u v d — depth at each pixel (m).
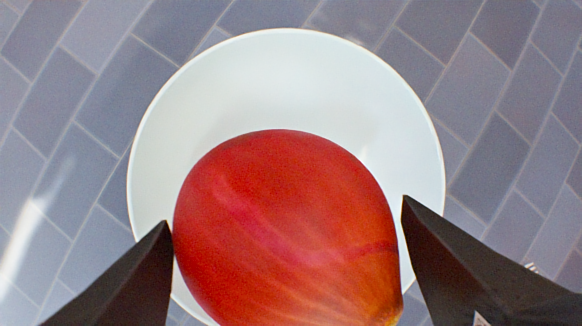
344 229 0.091
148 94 0.370
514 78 0.389
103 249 0.370
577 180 0.396
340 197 0.095
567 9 0.392
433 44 0.383
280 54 0.308
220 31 0.372
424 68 0.383
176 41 0.370
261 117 0.352
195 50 0.371
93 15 0.365
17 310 0.365
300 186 0.094
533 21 0.389
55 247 0.367
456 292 0.079
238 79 0.322
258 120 0.353
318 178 0.096
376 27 0.380
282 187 0.094
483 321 0.067
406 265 0.303
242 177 0.098
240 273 0.090
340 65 0.310
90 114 0.367
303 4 0.376
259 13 0.374
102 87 0.367
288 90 0.340
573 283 0.400
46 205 0.366
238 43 0.284
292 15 0.375
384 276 0.094
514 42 0.388
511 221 0.392
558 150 0.394
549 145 0.393
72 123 0.366
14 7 0.358
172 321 0.375
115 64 0.367
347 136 0.353
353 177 0.101
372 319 0.091
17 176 0.363
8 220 0.363
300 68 0.322
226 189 0.097
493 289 0.065
